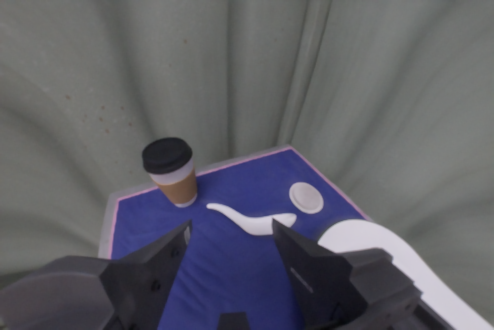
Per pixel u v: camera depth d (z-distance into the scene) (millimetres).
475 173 125
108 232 167
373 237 175
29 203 179
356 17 180
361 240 173
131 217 191
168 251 72
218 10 177
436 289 119
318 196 251
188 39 186
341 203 251
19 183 159
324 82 285
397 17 143
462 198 136
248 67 278
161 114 255
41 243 229
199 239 182
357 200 284
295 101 350
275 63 283
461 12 107
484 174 121
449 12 114
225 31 203
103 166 230
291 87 344
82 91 146
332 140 315
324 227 212
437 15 122
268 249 182
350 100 249
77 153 201
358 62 211
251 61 268
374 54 188
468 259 134
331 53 249
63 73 123
